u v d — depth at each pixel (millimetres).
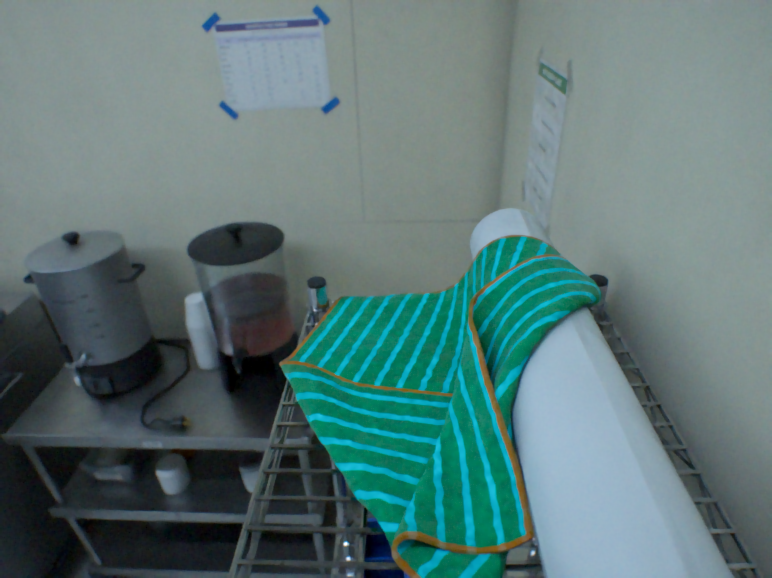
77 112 1338
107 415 1380
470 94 1283
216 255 1211
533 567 329
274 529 358
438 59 1242
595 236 678
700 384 431
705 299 423
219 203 1465
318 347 534
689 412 448
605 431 305
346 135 1349
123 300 1361
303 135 1353
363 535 356
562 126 816
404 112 1313
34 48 1255
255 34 1225
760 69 351
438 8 1183
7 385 1450
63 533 1702
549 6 882
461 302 564
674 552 238
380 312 588
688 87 445
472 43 1220
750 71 361
